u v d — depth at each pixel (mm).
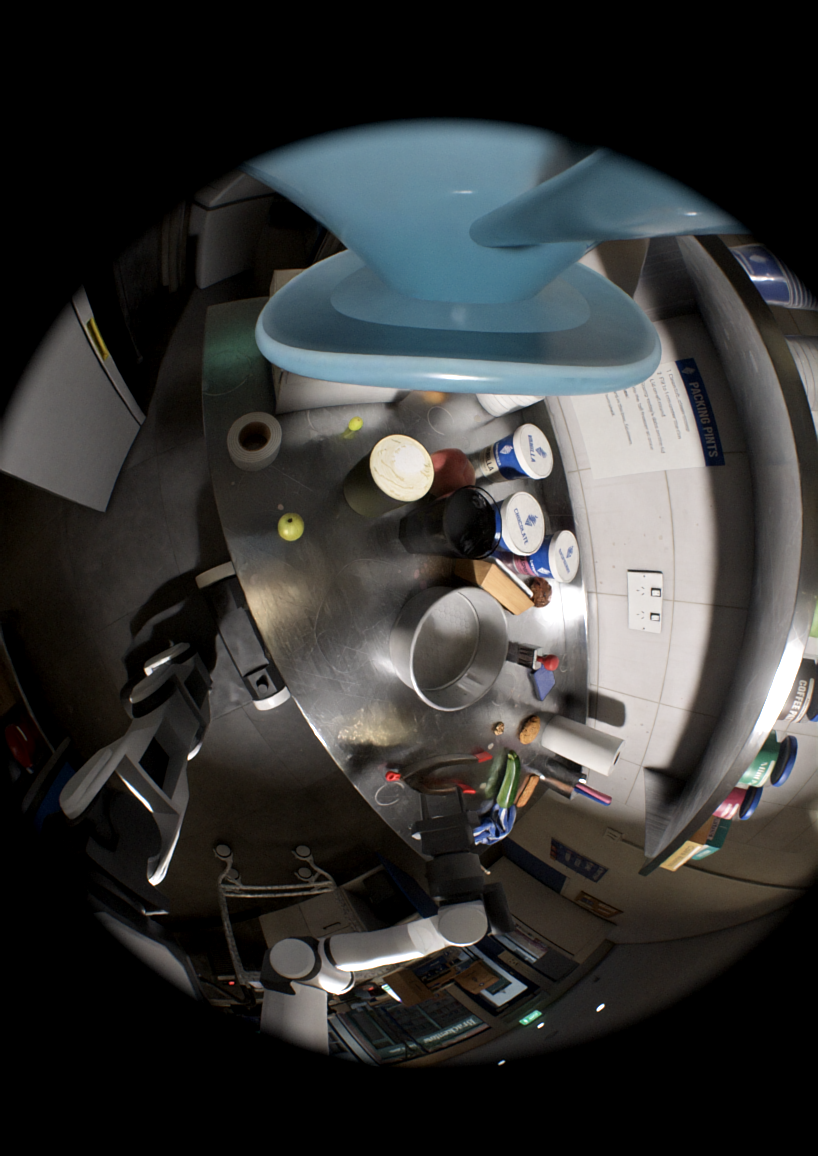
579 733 632
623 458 434
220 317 161
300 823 1088
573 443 507
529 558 504
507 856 2425
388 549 384
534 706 652
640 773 626
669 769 529
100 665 494
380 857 1345
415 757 442
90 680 441
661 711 534
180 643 618
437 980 785
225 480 242
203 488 789
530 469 396
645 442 381
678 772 501
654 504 422
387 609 391
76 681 374
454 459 347
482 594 415
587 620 636
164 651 580
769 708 129
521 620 577
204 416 205
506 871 2230
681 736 488
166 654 547
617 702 653
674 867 267
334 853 1205
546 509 606
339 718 356
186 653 595
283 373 187
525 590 432
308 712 328
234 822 847
